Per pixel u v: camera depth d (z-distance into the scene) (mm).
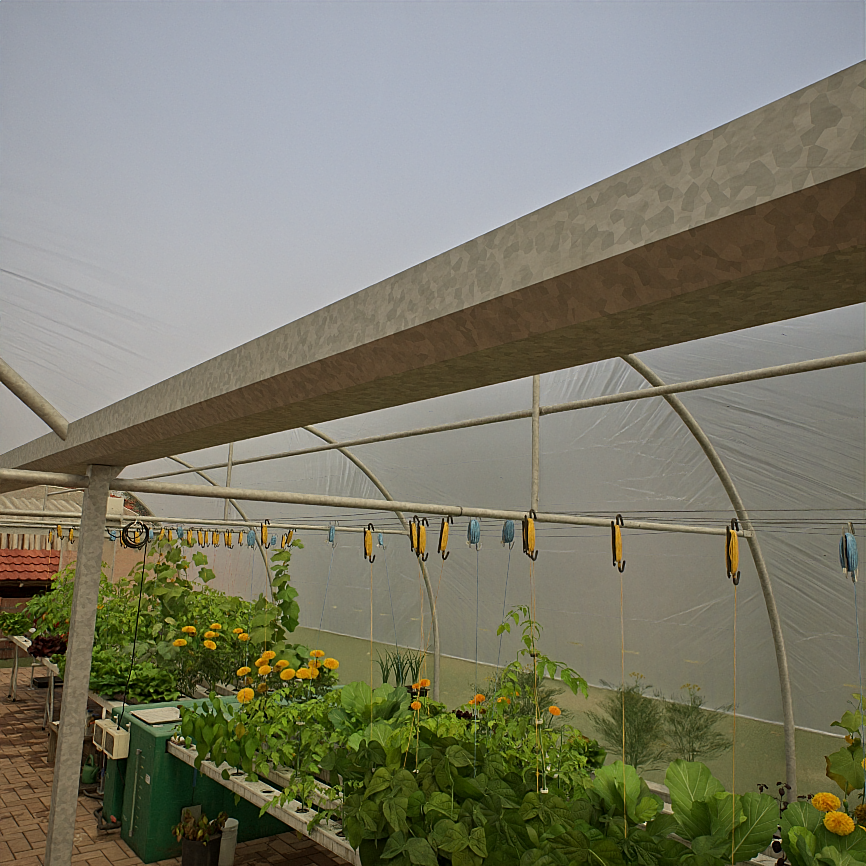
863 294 534
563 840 2113
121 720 4986
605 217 567
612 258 558
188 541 6947
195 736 4013
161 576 6984
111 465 1944
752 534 3907
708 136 504
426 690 5399
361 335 825
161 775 4459
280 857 4520
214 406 1167
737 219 483
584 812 2687
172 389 1298
